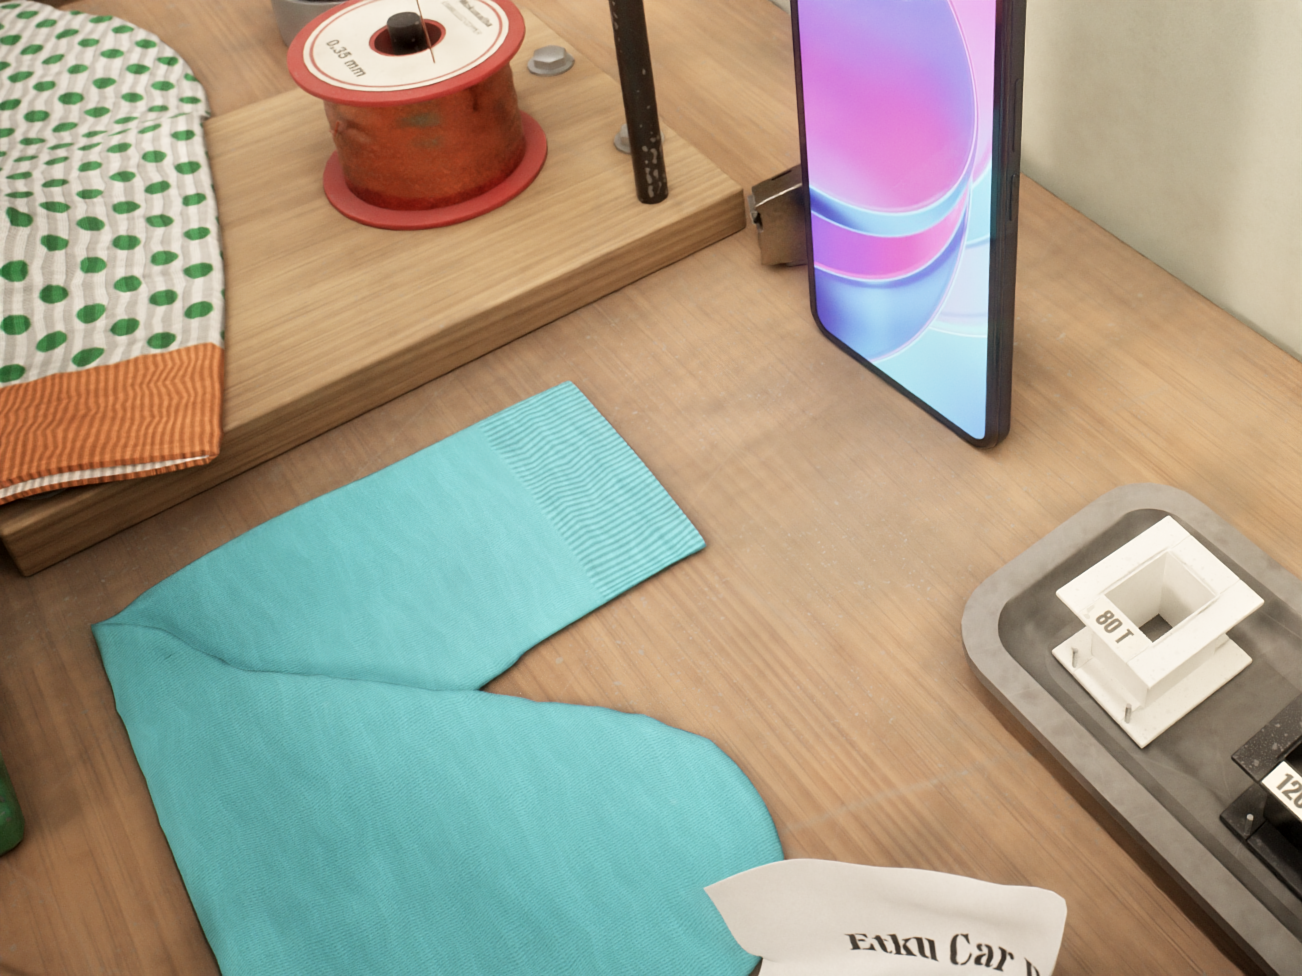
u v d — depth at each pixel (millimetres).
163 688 334
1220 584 339
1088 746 320
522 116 504
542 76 529
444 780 322
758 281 465
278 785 318
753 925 281
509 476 394
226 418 390
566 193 473
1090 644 350
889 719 339
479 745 329
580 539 377
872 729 337
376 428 411
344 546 374
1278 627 353
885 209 391
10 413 382
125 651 340
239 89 551
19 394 389
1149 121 460
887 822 319
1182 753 331
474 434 406
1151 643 325
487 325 431
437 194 458
